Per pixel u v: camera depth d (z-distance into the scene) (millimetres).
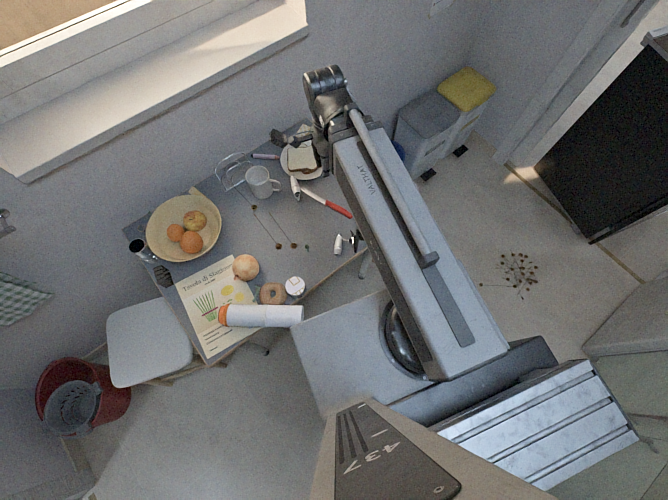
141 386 1650
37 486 1253
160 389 1646
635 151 1502
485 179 2120
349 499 136
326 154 755
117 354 1276
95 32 841
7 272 1002
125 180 1028
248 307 982
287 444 1567
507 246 1953
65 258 1104
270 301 1029
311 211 1175
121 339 1298
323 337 578
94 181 963
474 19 1627
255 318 967
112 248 1208
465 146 2158
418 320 439
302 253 1117
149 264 1095
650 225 2016
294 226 1153
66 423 1434
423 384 553
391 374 558
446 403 534
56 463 1401
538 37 1536
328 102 588
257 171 1153
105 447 1552
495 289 1856
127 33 887
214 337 1007
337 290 1842
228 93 1033
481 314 440
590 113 1629
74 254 1116
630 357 1432
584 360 461
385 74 1492
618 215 1684
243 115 1138
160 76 927
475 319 438
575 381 454
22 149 831
